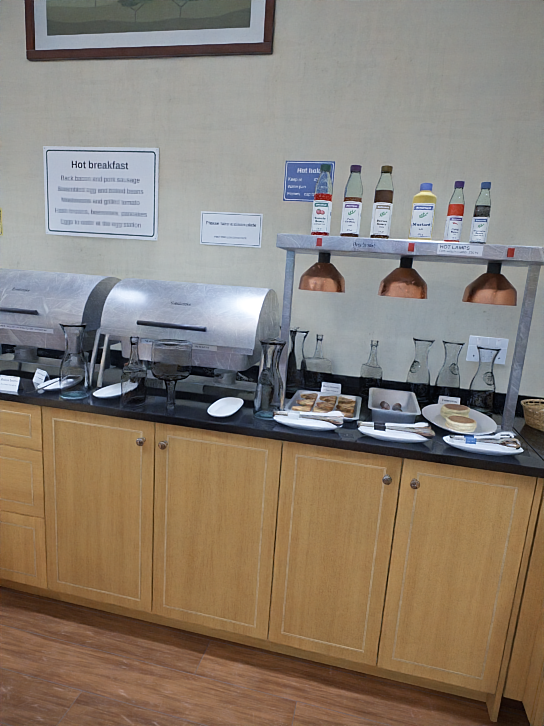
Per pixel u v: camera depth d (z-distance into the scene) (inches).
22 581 71.04
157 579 65.44
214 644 67.11
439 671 58.47
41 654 63.34
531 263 55.25
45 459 65.96
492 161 71.94
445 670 58.17
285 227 80.67
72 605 72.76
